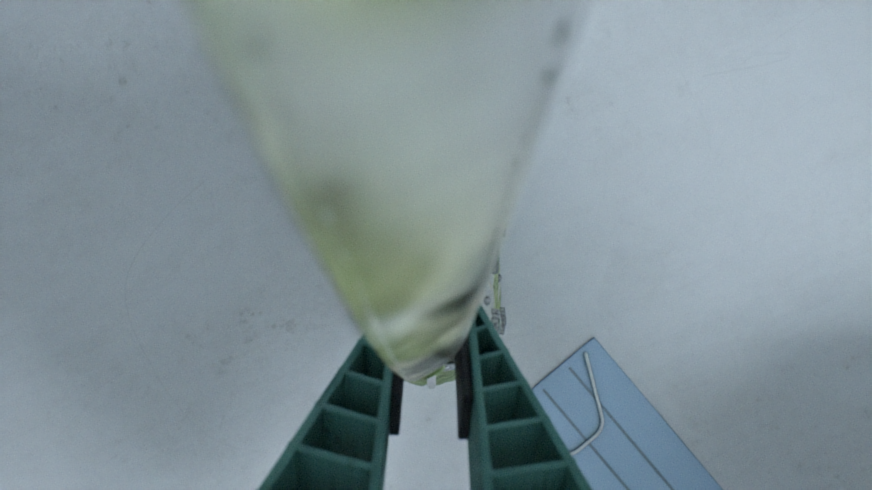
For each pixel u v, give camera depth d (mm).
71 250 308
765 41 304
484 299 206
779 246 309
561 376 309
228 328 310
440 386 311
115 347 310
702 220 308
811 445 313
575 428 310
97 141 306
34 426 312
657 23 304
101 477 313
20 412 312
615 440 311
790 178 307
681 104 306
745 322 310
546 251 309
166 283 309
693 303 310
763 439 313
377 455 89
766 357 311
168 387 311
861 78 305
